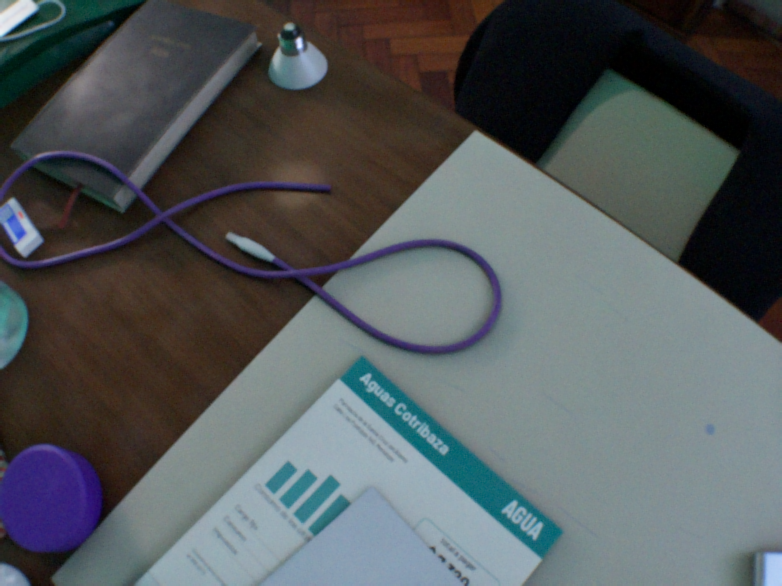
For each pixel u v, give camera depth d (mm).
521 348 428
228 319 444
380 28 1632
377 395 408
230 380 422
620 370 418
